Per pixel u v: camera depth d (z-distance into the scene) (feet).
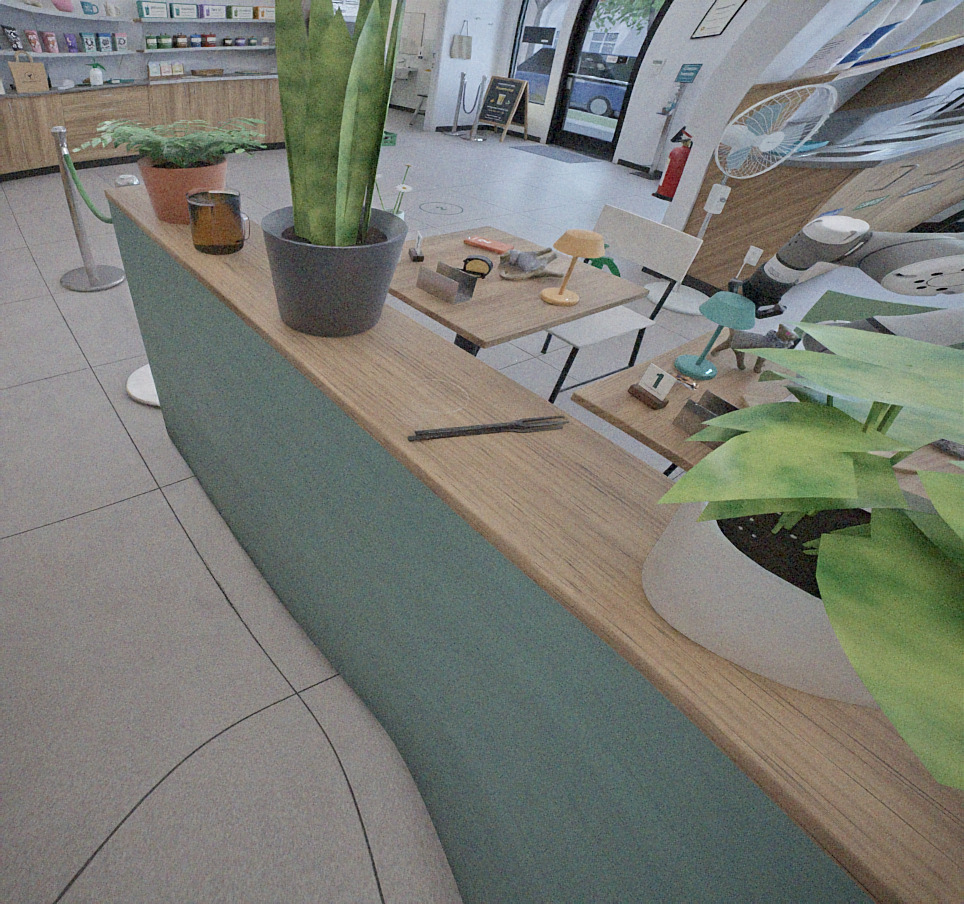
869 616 0.749
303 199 2.010
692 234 9.514
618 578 1.307
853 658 0.743
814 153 8.087
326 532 2.658
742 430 0.995
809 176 7.624
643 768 1.303
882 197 8.619
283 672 3.763
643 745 1.262
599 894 1.744
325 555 2.817
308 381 2.138
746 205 8.431
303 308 2.155
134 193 3.887
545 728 1.611
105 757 3.269
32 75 13.071
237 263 2.885
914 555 0.782
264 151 18.184
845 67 7.719
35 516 4.897
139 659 3.757
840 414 0.922
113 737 3.330
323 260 1.936
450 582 1.780
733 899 1.280
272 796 3.141
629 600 1.245
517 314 4.172
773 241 8.288
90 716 3.413
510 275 4.700
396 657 2.545
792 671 1.031
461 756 2.347
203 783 3.176
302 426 2.384
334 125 1.737
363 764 3.248
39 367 6.960
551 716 1.552
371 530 2.173
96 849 3.079
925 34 8.661
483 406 1.907
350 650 3.199
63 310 8.273
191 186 3.153
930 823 1.038
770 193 8.052
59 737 3.348
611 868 1.626
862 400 0.964
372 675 3.050
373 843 3.063
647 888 1.521
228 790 3.156
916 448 0.923
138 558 4.598
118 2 13.958
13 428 5.930
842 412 0.926
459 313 4.147
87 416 6.181
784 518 0.981
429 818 3.128
